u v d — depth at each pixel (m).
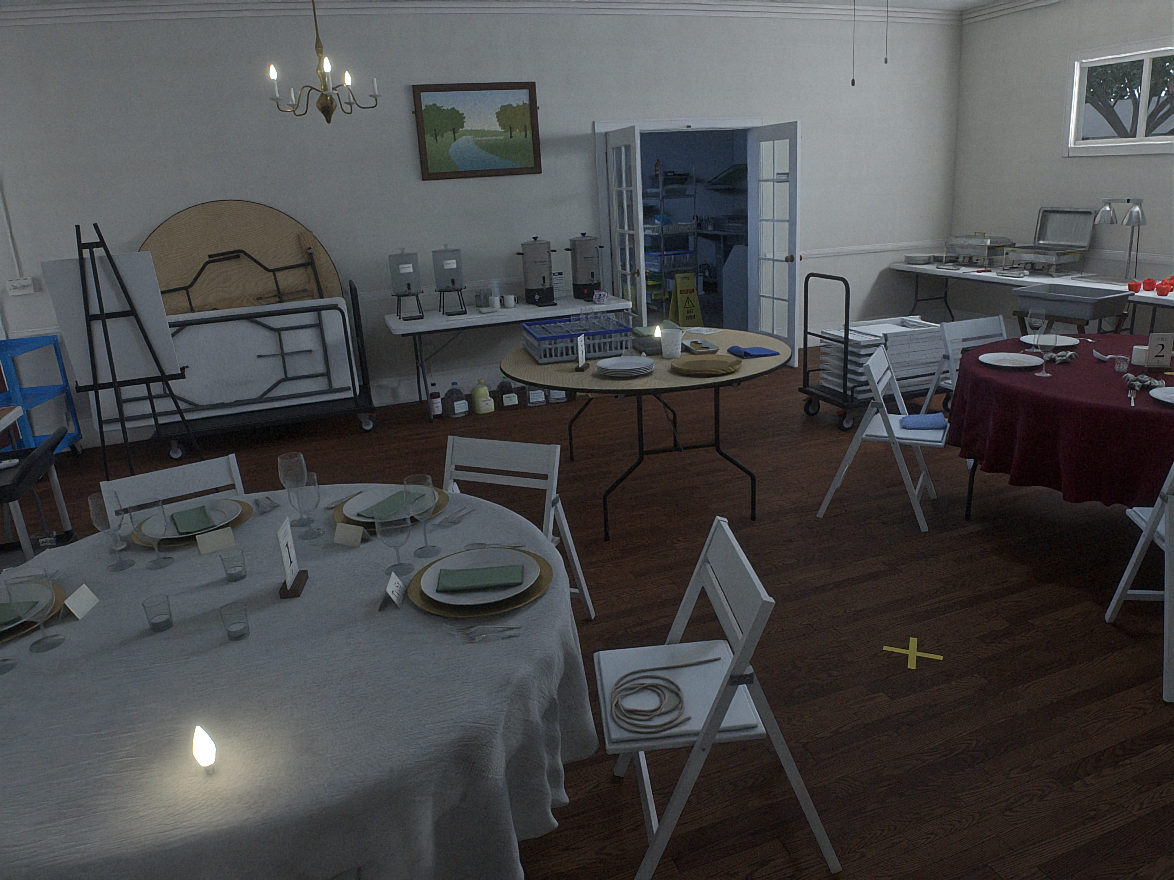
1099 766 2.140
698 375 3.615
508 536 2.059
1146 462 2.753
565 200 6.484
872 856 1.917
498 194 6.292
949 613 2.962
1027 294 4.458
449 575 1.817
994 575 3.213
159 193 5.493
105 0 4.969
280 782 1.215
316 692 1.445
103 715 1.400
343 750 1.284
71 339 3.833
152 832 1.115
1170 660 2.362
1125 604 2.926
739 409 5.741
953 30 7.244
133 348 3.958
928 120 7.419
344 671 1.506
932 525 3.704
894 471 4.395
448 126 6.013
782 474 4.455
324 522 2.217
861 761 2.243
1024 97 6.755
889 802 2.084
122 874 1.057
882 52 7.064
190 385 5.521
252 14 5.361
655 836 1.811
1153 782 2.062
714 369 3.553
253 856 1.109
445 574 1.819
